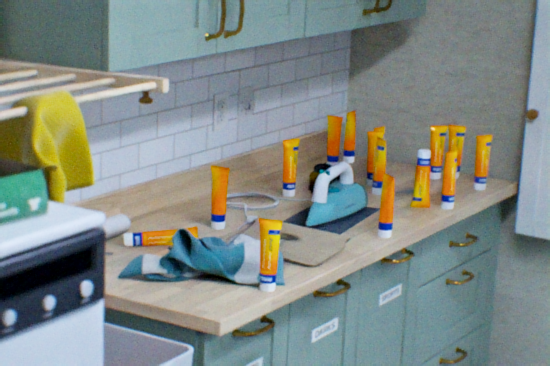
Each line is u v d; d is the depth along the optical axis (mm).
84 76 2676
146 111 3436
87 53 2762
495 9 4005
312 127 4176
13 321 1842
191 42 2972
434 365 3821
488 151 3854
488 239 3993
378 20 3699
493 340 4243
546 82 3841
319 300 3156
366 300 3369
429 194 3808
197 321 2747
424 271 3639
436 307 3776
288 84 4006
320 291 3152
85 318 1998
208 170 3694
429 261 3655
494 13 4009
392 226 3357
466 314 3977
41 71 2732
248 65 3801
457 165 3991
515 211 4110
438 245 3687
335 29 3506
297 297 2967
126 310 2842
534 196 3935
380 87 4262
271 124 3966
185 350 2734
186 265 2929
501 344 4232
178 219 3450
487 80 4067
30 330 1896
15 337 1871
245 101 3809
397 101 4241
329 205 3446
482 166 3856
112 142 3341
